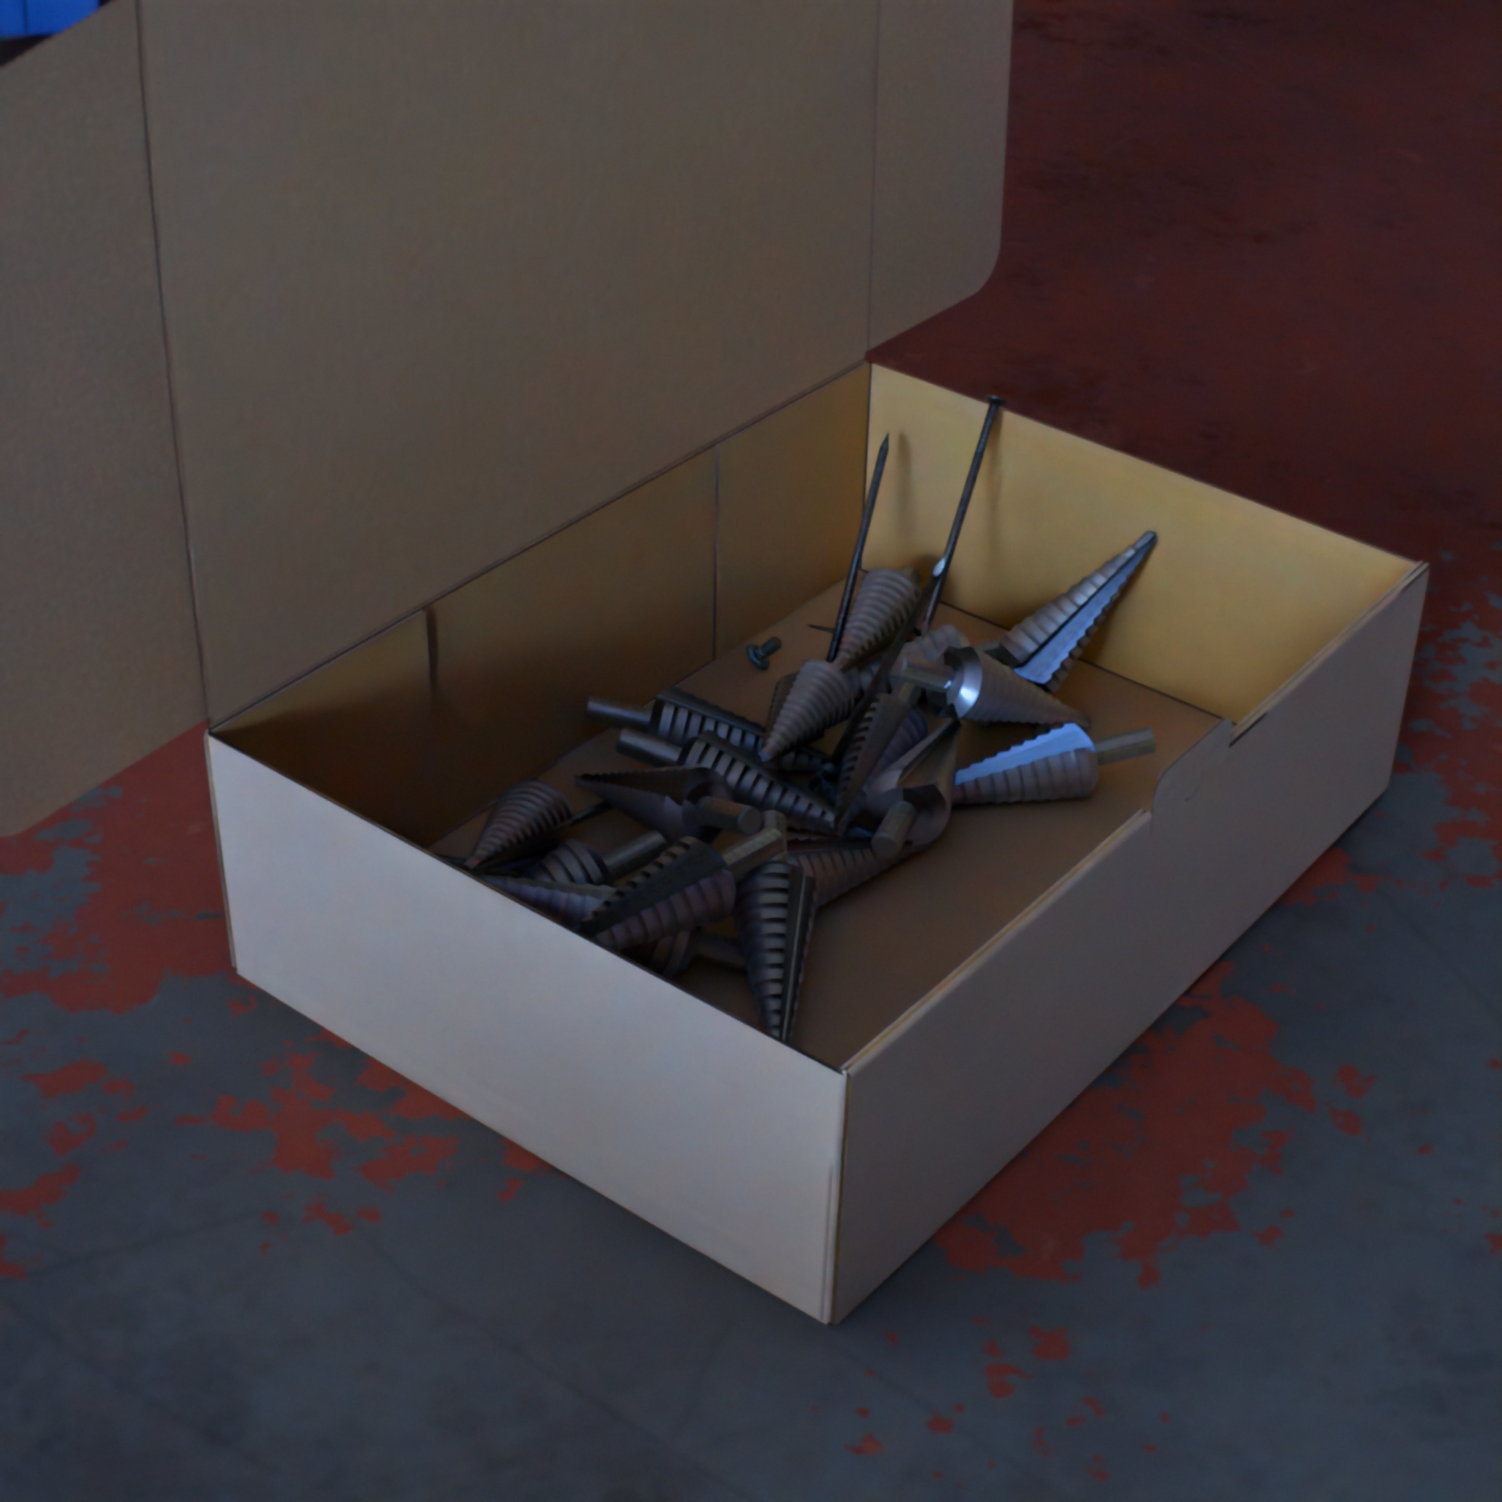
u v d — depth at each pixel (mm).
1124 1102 792
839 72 914
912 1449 671
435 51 744
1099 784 932
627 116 828
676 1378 691
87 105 644
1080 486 964
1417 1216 749
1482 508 1132
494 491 847
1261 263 1363
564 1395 685
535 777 928
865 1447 672
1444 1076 803
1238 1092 796
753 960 811
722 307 912
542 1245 733
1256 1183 761
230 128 690
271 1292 713
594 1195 752
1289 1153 772
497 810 848
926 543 1028
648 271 869
